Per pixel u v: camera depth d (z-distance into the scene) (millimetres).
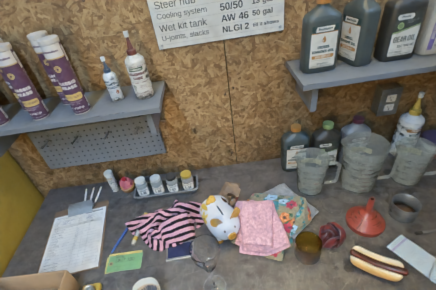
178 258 931
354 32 829
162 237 986
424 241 867
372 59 896
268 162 1254
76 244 1044
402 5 769
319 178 994
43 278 876
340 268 840
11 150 1179
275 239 893
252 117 1131
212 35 917
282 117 1138
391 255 848
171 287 869
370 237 904
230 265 898
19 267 1007
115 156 1193
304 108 1116
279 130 1178
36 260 1020
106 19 880
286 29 924
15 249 1137
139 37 918
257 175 1199
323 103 1106
